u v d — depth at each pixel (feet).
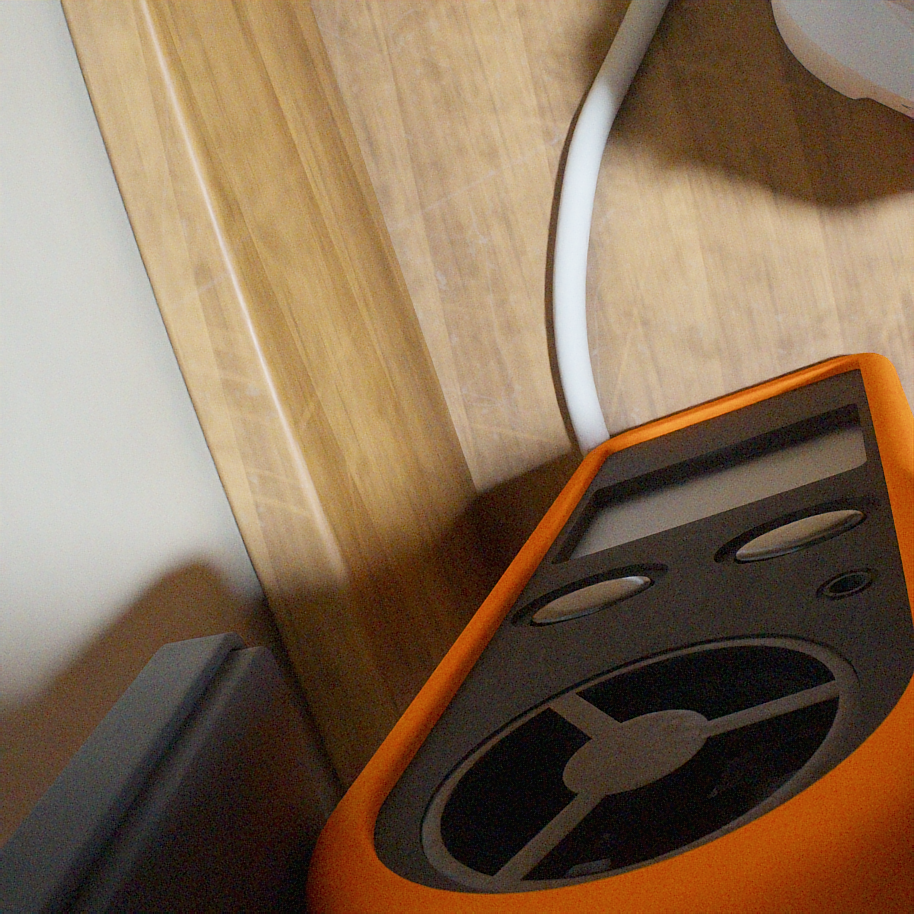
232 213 0.413
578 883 0.189
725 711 0.270
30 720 0.315
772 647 0.251
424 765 0.266
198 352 0.419
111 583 0.368
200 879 0.181
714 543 0.339
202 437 0.442
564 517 0.440
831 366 0.490
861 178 0.483
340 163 0.517
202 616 0.412
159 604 0.390
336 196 0.504
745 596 0.286
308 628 0.437
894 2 0.316
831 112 0.479
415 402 0.530
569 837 0.208
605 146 0.514
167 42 0.395
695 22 0.486
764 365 0.520
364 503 0.456
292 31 0.503
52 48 0.401
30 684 0.320
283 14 0.498
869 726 0.196
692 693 0.273
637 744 0.233
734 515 0.357
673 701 0.275
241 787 0.213
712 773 0.221
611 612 0.318
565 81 0.511
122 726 0.204
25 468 0.342
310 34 0.521
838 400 0.443
